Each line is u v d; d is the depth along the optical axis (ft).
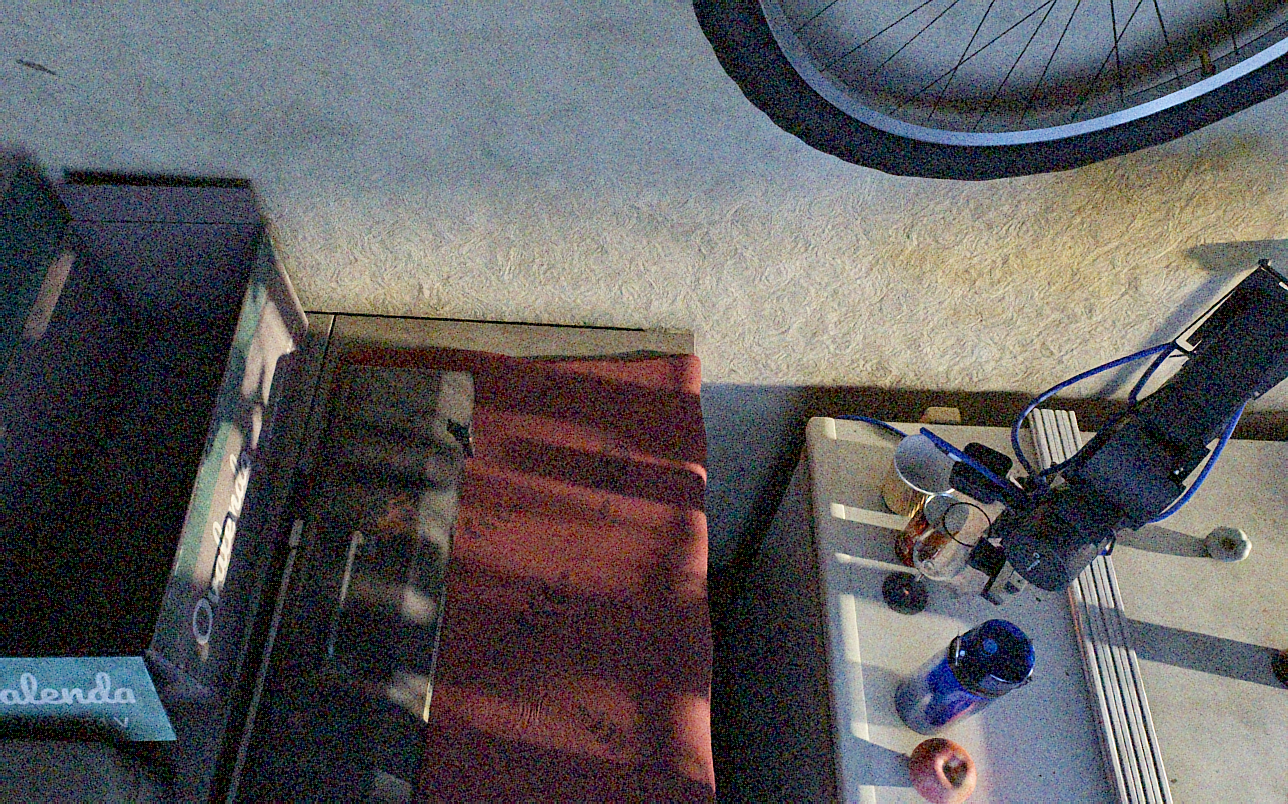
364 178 3.422
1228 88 2.604
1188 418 2.366
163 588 3.363
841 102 2.569
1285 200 3.399
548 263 3.822
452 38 2.882
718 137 3.205
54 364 3.369
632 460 3.768
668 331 4.221
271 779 2.760
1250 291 2.609
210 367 3.899
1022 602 3.677
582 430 3.837
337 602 2.922
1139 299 3.928
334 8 2.800
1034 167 2.822
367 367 3.602
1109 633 3.557
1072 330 4.134
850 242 3.660
